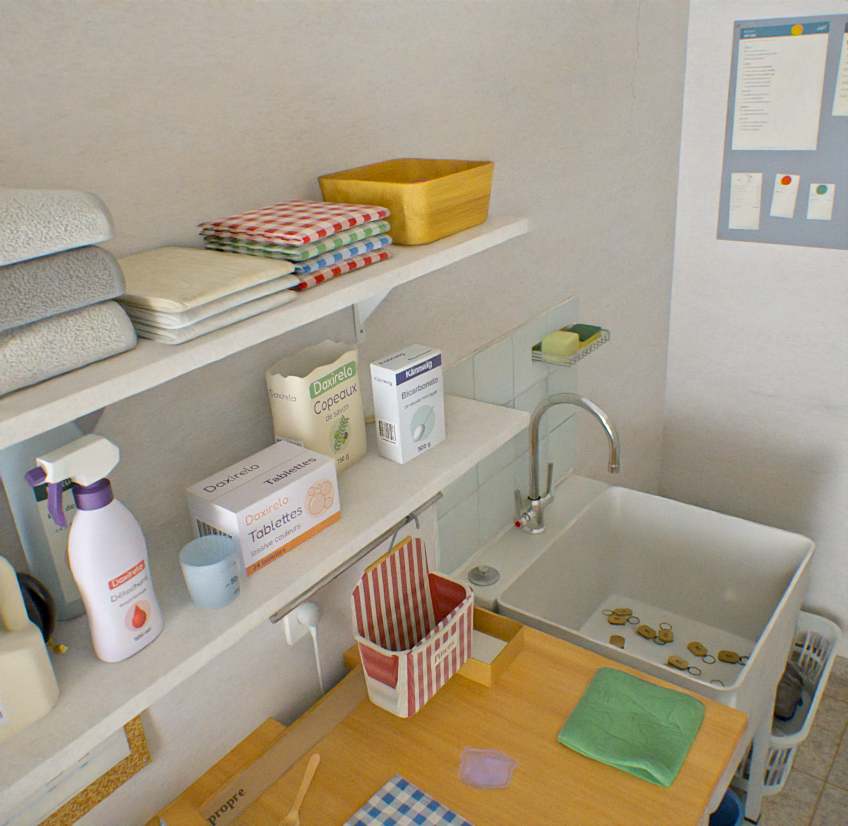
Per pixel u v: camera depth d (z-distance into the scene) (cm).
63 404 69.4
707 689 144.2
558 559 190.0
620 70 192.9
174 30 98.7
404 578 134.1
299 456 107.6
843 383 228.1
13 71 85.0
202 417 114.0
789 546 184.8
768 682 173.8
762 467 251.3
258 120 111.4
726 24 213.3
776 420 243.4
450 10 139.1
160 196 101.7
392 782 123.7
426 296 149.9
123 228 98.6
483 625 153.4
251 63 108.6
